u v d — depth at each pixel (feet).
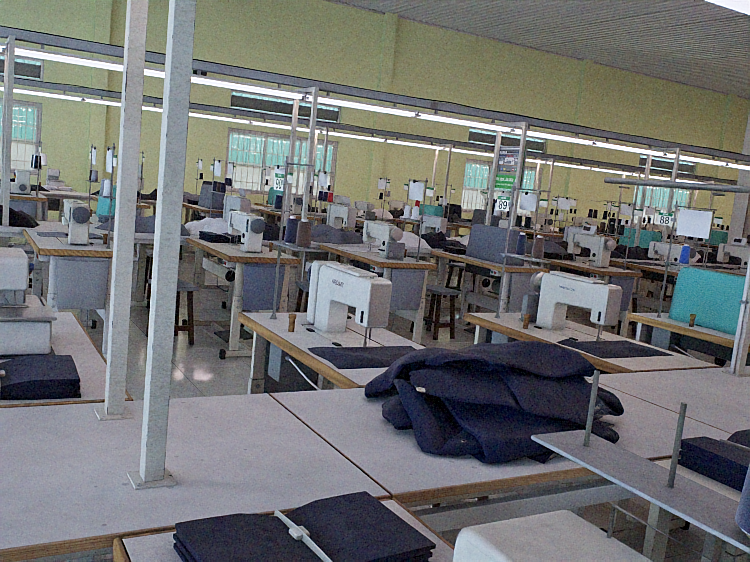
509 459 5.730
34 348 7.246
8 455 4.955
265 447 5.573
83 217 15.838
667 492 2.592
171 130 4.440
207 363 16.903
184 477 4.899
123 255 5.704
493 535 2.453
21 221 18.418
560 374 6.810
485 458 5.770
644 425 7.150
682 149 30.487
